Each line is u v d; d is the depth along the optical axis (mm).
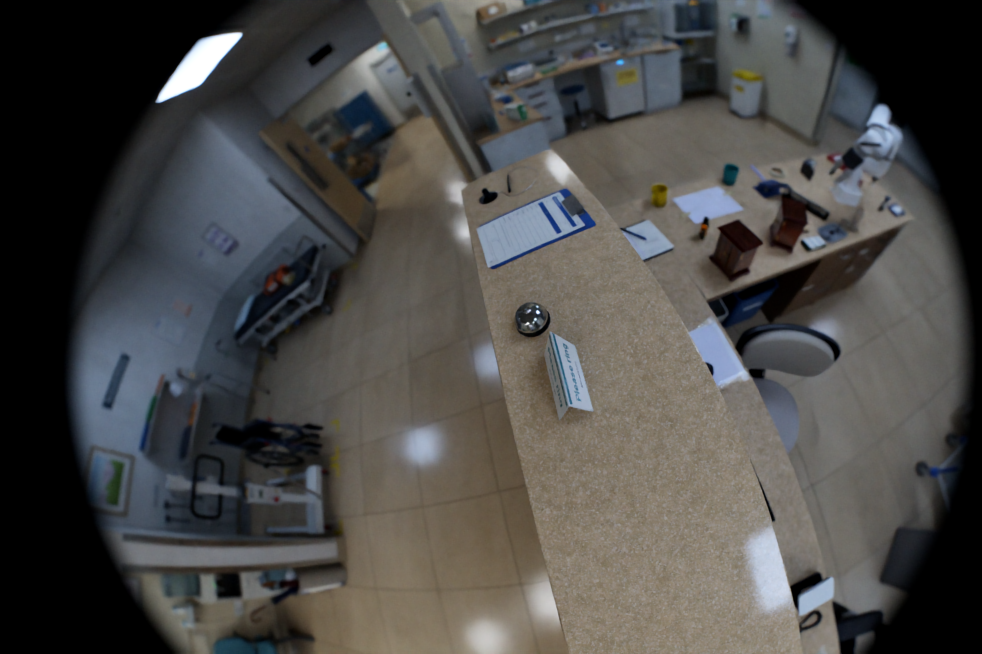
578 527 454
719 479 404
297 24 1174
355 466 2111
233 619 1249
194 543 827
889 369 1022
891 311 1107
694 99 2791
